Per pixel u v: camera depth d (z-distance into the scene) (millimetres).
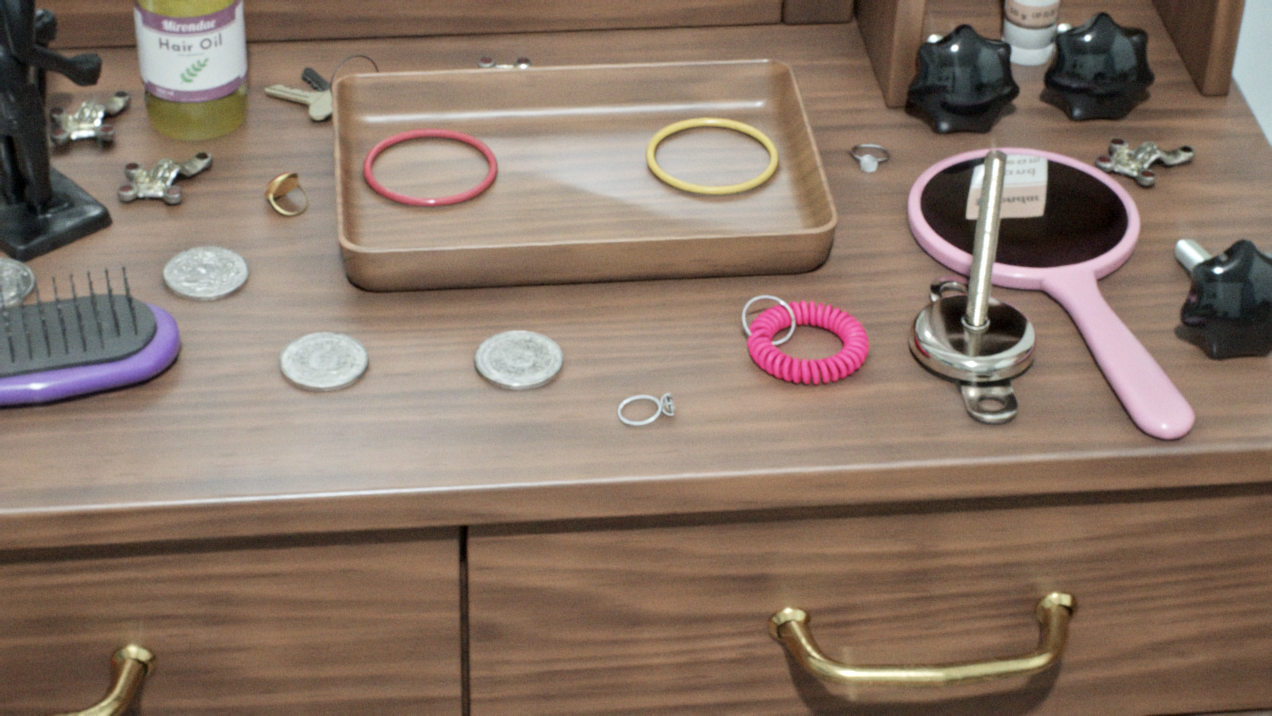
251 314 1281
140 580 1212
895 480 1211
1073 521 1254
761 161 1392
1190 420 1222
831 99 1447
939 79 1402
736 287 1309
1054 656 1256
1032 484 1221
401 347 1264
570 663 1273
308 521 1187
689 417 1228
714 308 1295
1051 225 1340
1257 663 1325
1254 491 1256
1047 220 1343
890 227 1353
